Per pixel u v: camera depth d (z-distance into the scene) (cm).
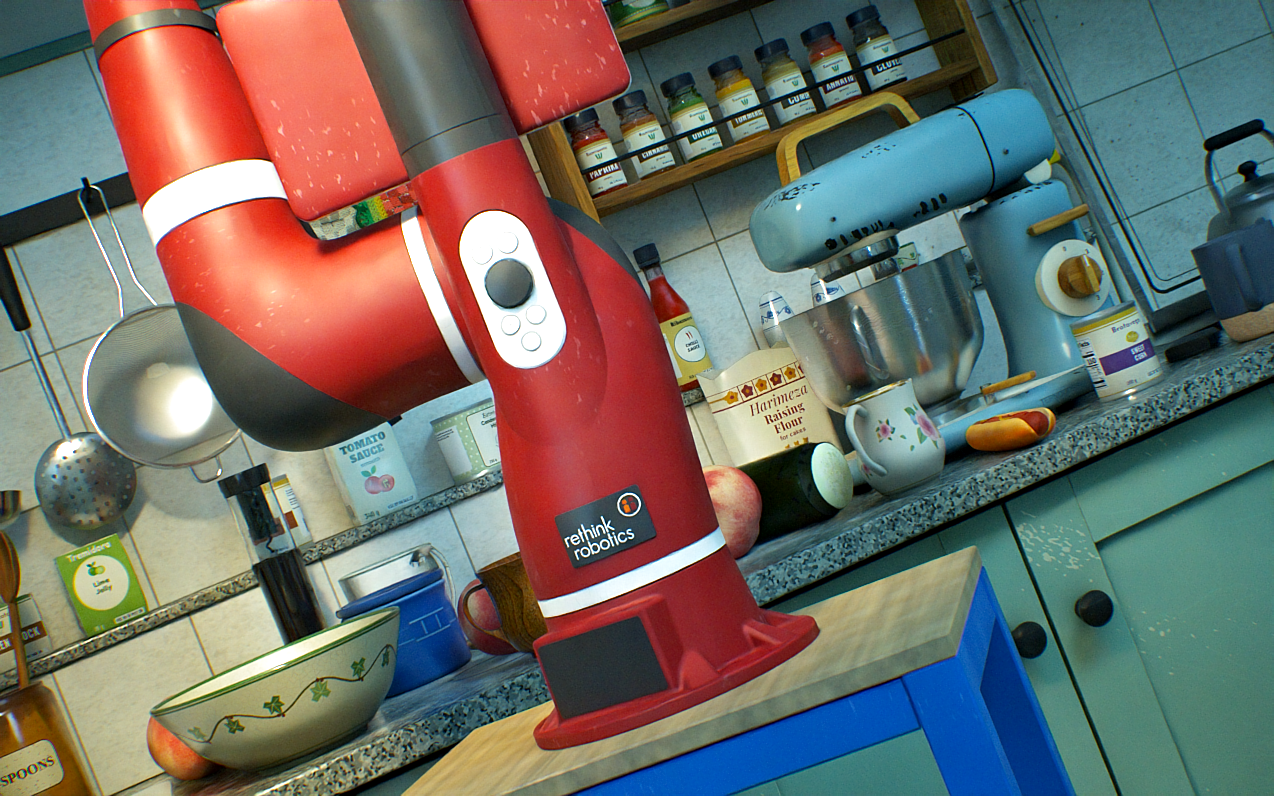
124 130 155.9
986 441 204.9
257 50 148.4
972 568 150.5
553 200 153.2
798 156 255.2
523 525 143.8
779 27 256.0
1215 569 205.1
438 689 197.4
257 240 152.3
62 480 225.0
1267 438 207.0
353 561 229.5
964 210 260.3
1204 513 205.3
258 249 152.0
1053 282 222.2
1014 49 259.8
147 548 230.9
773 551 199.4
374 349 149.0
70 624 228.0
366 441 232.2
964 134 220.2
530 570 144.7
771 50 248.5
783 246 216.7
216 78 155.9
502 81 147.8
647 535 140.6
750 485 203.5
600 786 133.0
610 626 139.9
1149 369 210.3
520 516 144.0
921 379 214.3
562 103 147.9
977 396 217.8
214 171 153.1
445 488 240.2
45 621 227.4
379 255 149.7
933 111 260.4
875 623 140.6
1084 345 211.8
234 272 151.2
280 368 149.3
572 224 150.2
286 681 177.6
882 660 128.2
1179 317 255.8
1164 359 231.8
